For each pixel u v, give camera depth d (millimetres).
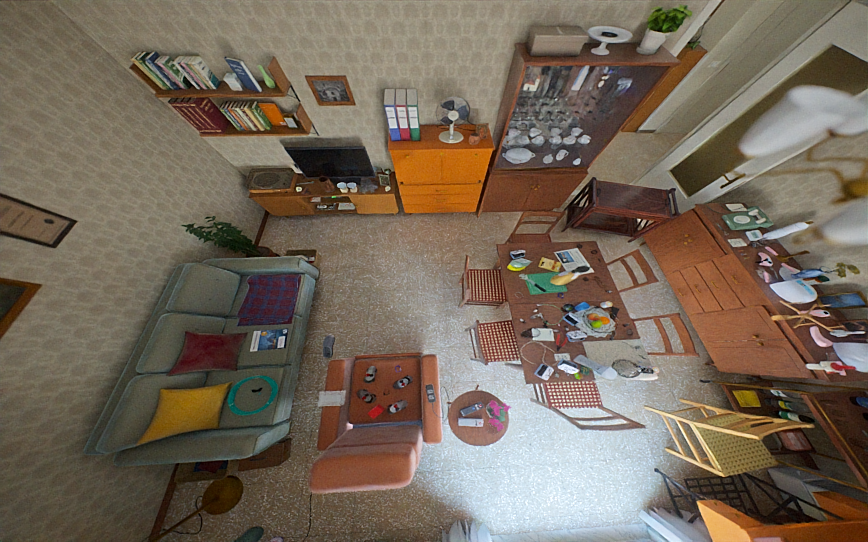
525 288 1945
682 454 1921
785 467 2025
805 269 1874
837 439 1556
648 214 2496
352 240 3019
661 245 2691
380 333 2482
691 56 3119
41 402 1284
